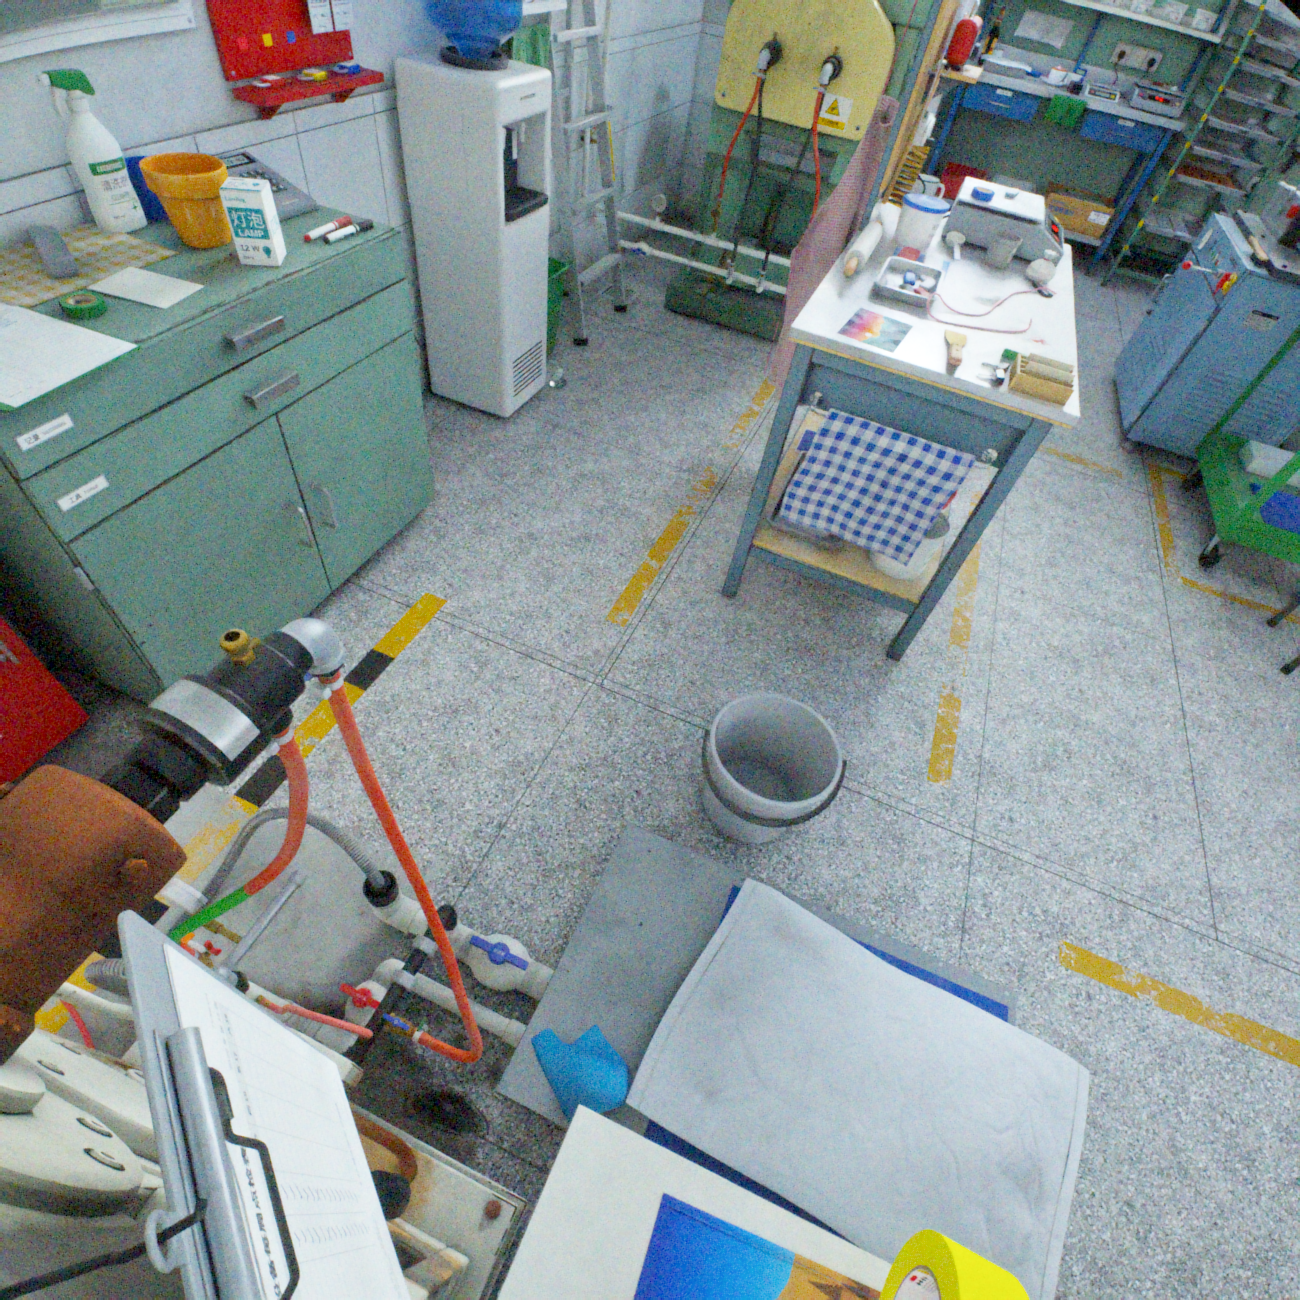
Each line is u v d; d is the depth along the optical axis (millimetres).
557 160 2440
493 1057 1193
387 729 1592
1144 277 4215
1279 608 2333
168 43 1322
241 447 1315
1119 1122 1244
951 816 1628
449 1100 1143
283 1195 281
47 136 1203
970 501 2514
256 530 1434
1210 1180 1199
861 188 1962
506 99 1762
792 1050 1061
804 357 1451
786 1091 1029
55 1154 306
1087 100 3840
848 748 1720
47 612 1329
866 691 1850
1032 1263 973
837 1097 1013
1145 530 2542
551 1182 523
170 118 1383
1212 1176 1203
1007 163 4569
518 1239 1039
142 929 255
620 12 2769
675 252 3754
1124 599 2254
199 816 1402
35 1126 330
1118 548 2442
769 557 1862
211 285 1213
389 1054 1175
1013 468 1439
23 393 939
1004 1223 958
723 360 2987
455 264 2104
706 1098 1050
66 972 365
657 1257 501
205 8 1357
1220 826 1705
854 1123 992
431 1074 1164
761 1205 529
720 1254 506
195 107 1420
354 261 1395
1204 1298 1084
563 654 1803
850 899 1463
